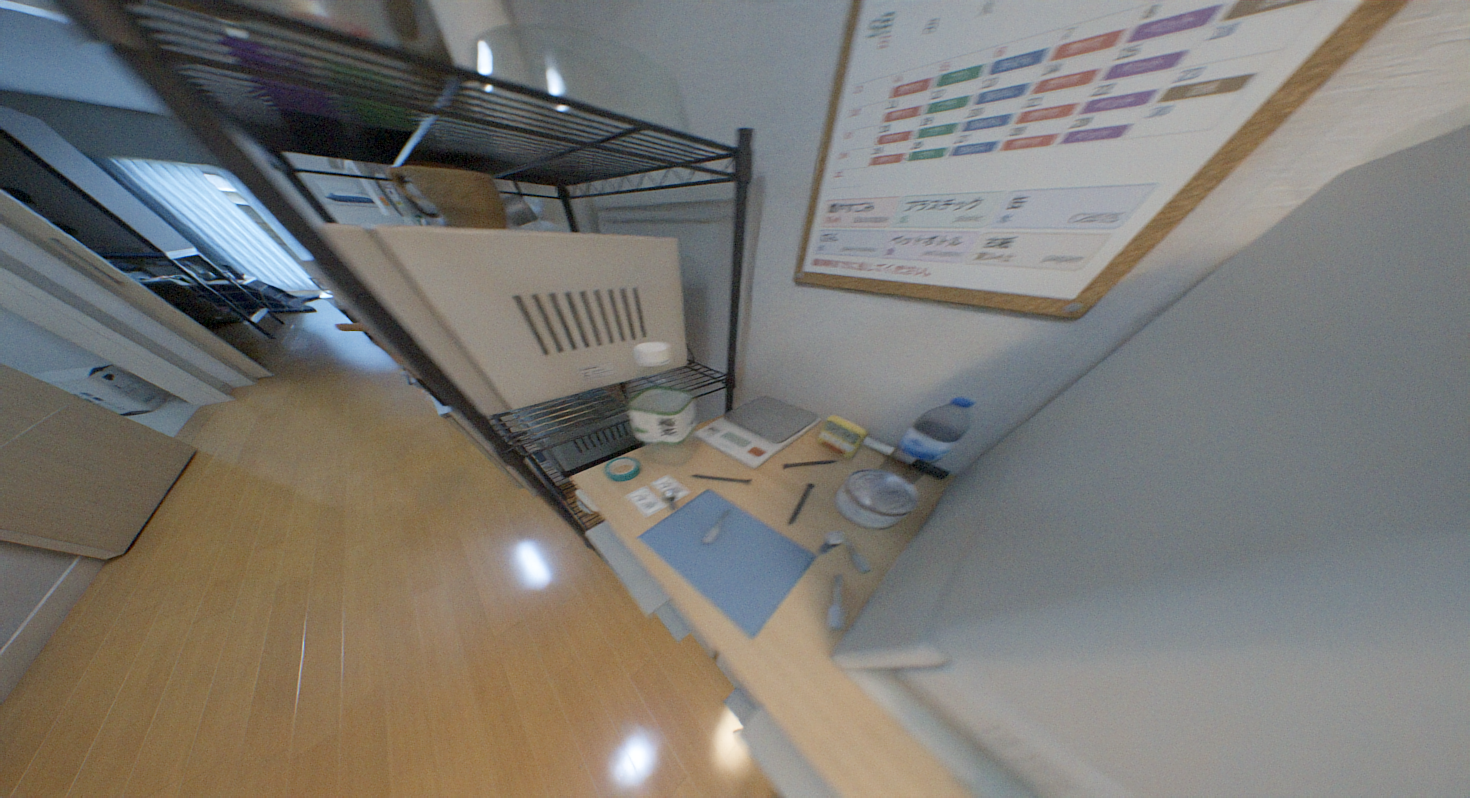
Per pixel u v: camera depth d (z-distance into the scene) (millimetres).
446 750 644
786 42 301
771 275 462
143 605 860
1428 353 55
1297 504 54
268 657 769
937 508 333
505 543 1075
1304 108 167
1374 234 93
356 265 262
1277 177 181
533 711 701
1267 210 188
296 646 791
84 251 1497
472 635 828
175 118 147
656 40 388
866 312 394
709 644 406
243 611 857
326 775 608
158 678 726
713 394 780
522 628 847
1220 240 204
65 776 595
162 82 140
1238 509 62
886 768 179
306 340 2822
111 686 710
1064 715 90
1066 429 186
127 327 1620
